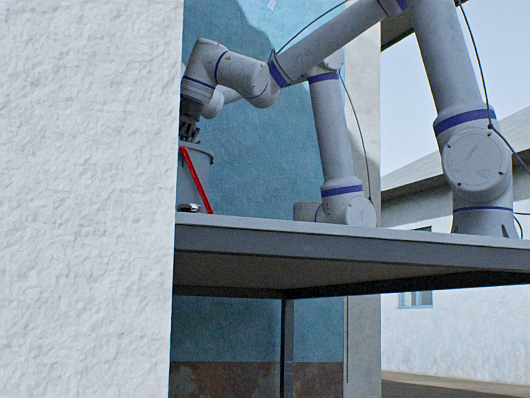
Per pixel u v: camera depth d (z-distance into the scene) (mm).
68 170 95
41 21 97
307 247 1447
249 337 3450
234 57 2198
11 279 91
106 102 98
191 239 1364
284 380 3353
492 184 1861
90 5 99
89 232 95
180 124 2250
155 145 100
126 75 100
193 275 2667
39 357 91
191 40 3543
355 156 3790
